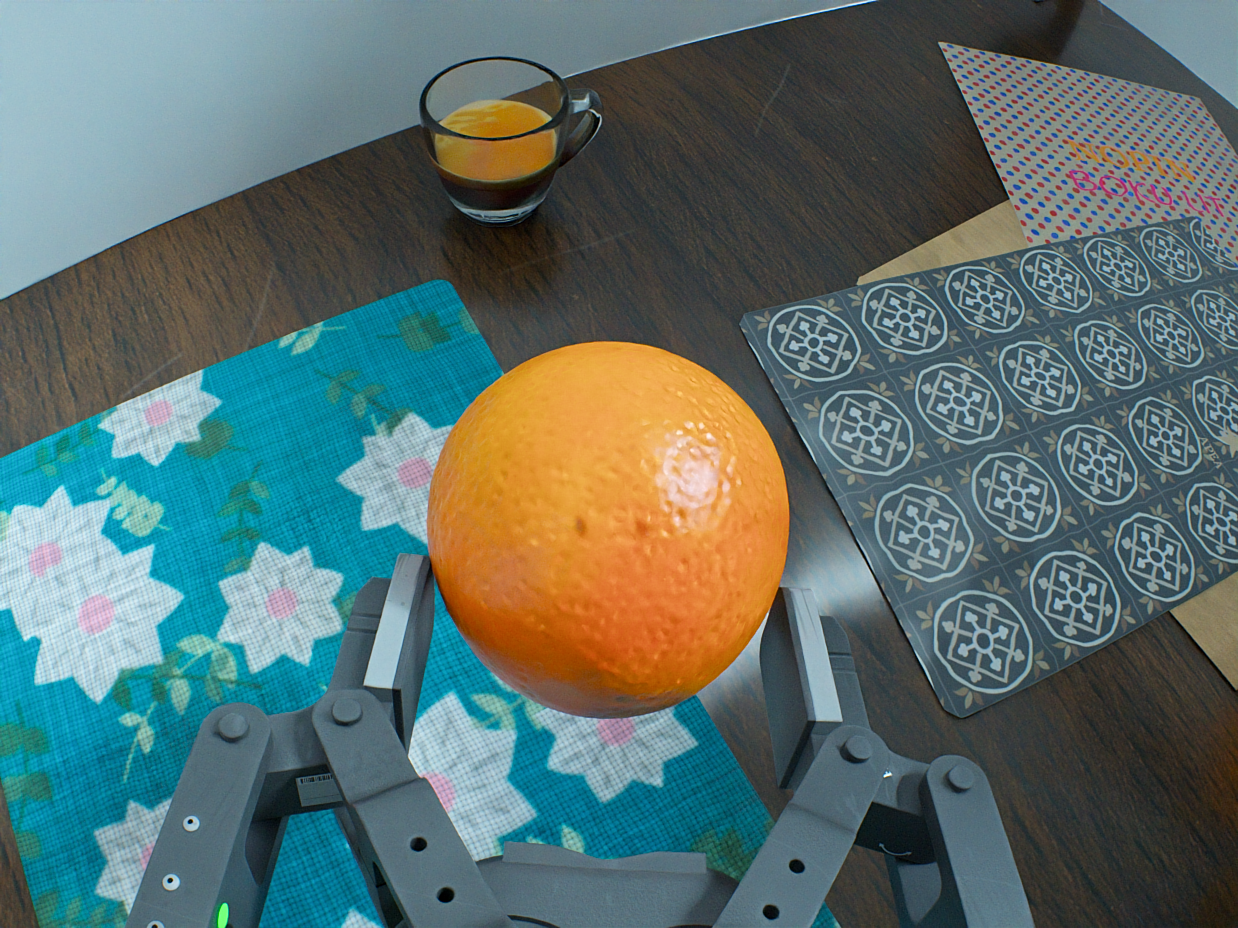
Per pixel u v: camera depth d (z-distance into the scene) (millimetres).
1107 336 403
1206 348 408
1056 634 320
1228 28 534
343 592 307
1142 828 281
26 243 356
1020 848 277
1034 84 525
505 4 416
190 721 277
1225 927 261
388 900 133
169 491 322
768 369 375
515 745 284
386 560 315
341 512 324
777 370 375
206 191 401
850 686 167
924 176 458
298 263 390
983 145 481
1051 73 537
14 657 280
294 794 140
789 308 394
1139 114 525
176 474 326
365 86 409
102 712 274
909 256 420
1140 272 432
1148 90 547
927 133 481
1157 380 391
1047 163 477
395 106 430
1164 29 582
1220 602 332
